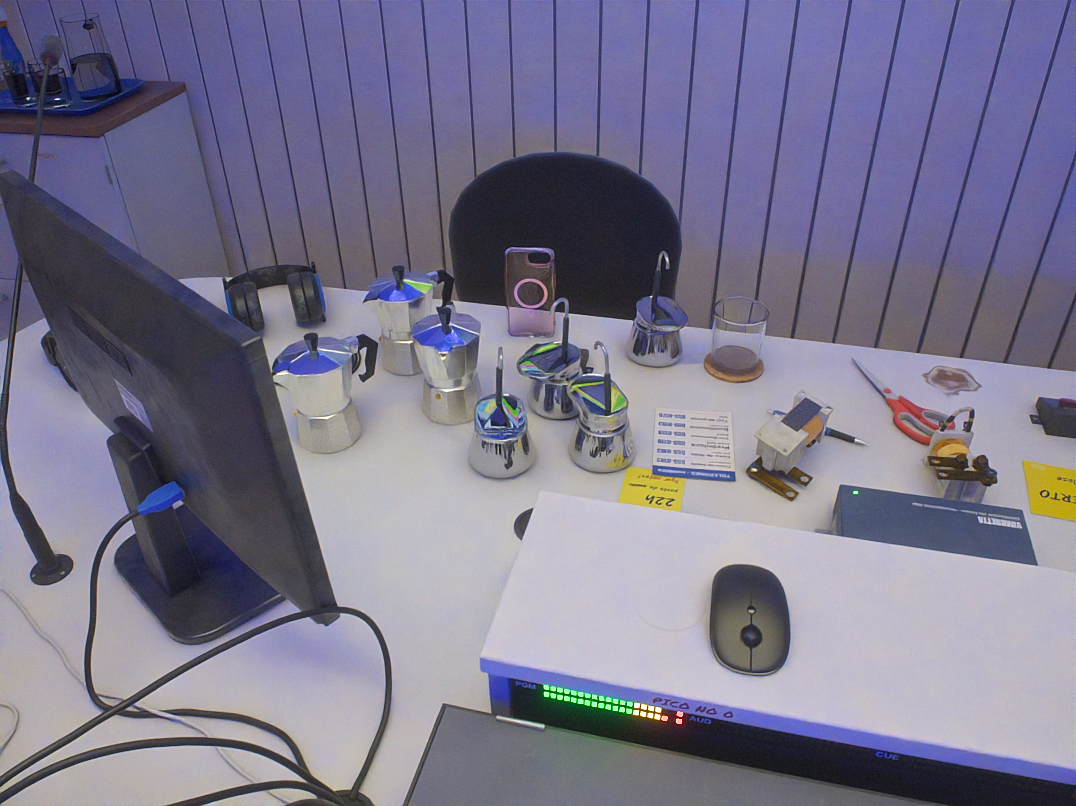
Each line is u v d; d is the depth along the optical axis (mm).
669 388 1252
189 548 919
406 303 1215
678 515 799
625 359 1316
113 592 951
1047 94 1932
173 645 891
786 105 2096
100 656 880
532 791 648
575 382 1122
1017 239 2141
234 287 1346
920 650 669
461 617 916
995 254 2178
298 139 2484
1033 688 637
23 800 750
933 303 2298
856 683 646
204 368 626
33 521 931
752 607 678
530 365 1156
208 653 683
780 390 1242
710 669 660
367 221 2591
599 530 785
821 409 1062
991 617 693
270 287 1528
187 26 2360
